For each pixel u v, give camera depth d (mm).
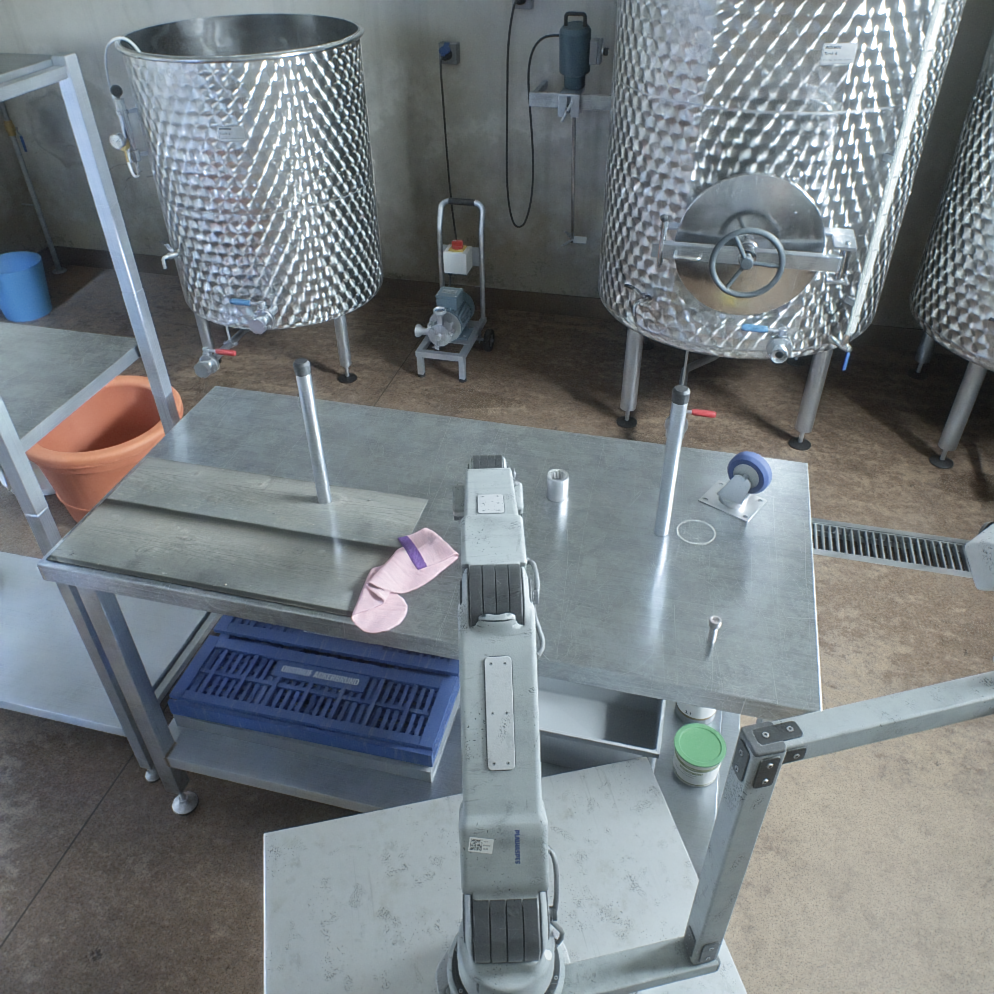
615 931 1110
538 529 1513
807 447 3078
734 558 1445
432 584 1406
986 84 2520
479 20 3308
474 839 877
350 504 1573
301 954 1093
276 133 2815
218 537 1504
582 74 3108
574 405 3341
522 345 3741
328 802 1763
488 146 3593
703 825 1682
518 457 1689
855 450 3071
